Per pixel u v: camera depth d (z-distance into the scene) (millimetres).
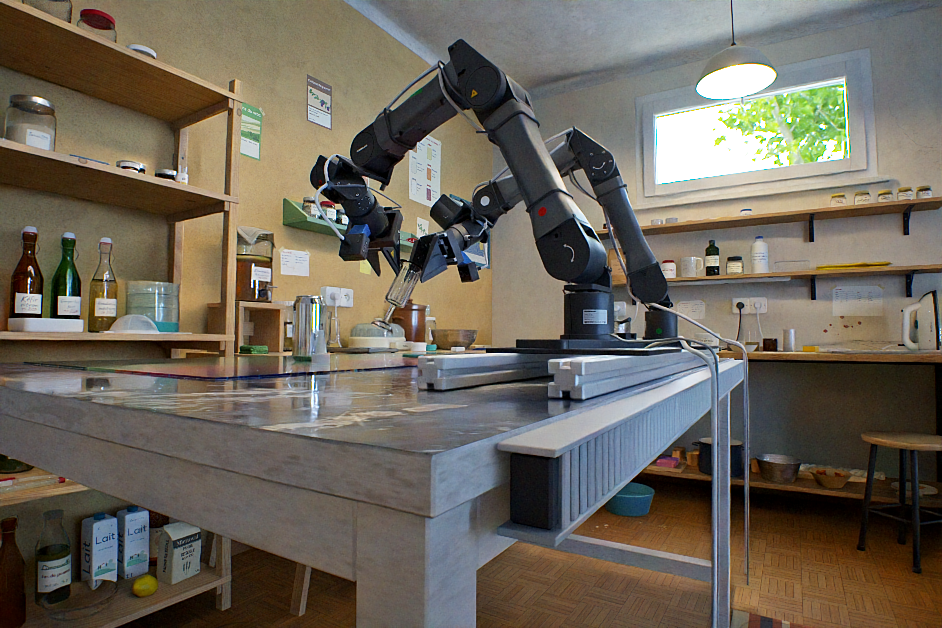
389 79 2755
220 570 1523
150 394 412
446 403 374
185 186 1449
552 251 648
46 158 1173
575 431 279
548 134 3477
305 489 246
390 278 2735
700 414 625
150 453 335
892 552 1927
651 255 1003
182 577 1489
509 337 3566
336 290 2361
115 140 1611
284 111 2173
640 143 3152
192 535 1523
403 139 827
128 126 1645
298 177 2232
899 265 2461
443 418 303
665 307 976
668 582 1723
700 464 2521
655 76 3119
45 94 1448
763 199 2788
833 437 2574
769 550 1977
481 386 513
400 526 226
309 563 255
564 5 2607
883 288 2490
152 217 1708
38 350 1430
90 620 1257
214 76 1903
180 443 300
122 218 1628
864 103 2558
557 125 3445
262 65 2082
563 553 1970
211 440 284
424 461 209
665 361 661
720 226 2824
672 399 474
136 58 1337
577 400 397
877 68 2532
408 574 223
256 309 1901
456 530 237
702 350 949
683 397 525
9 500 1091
